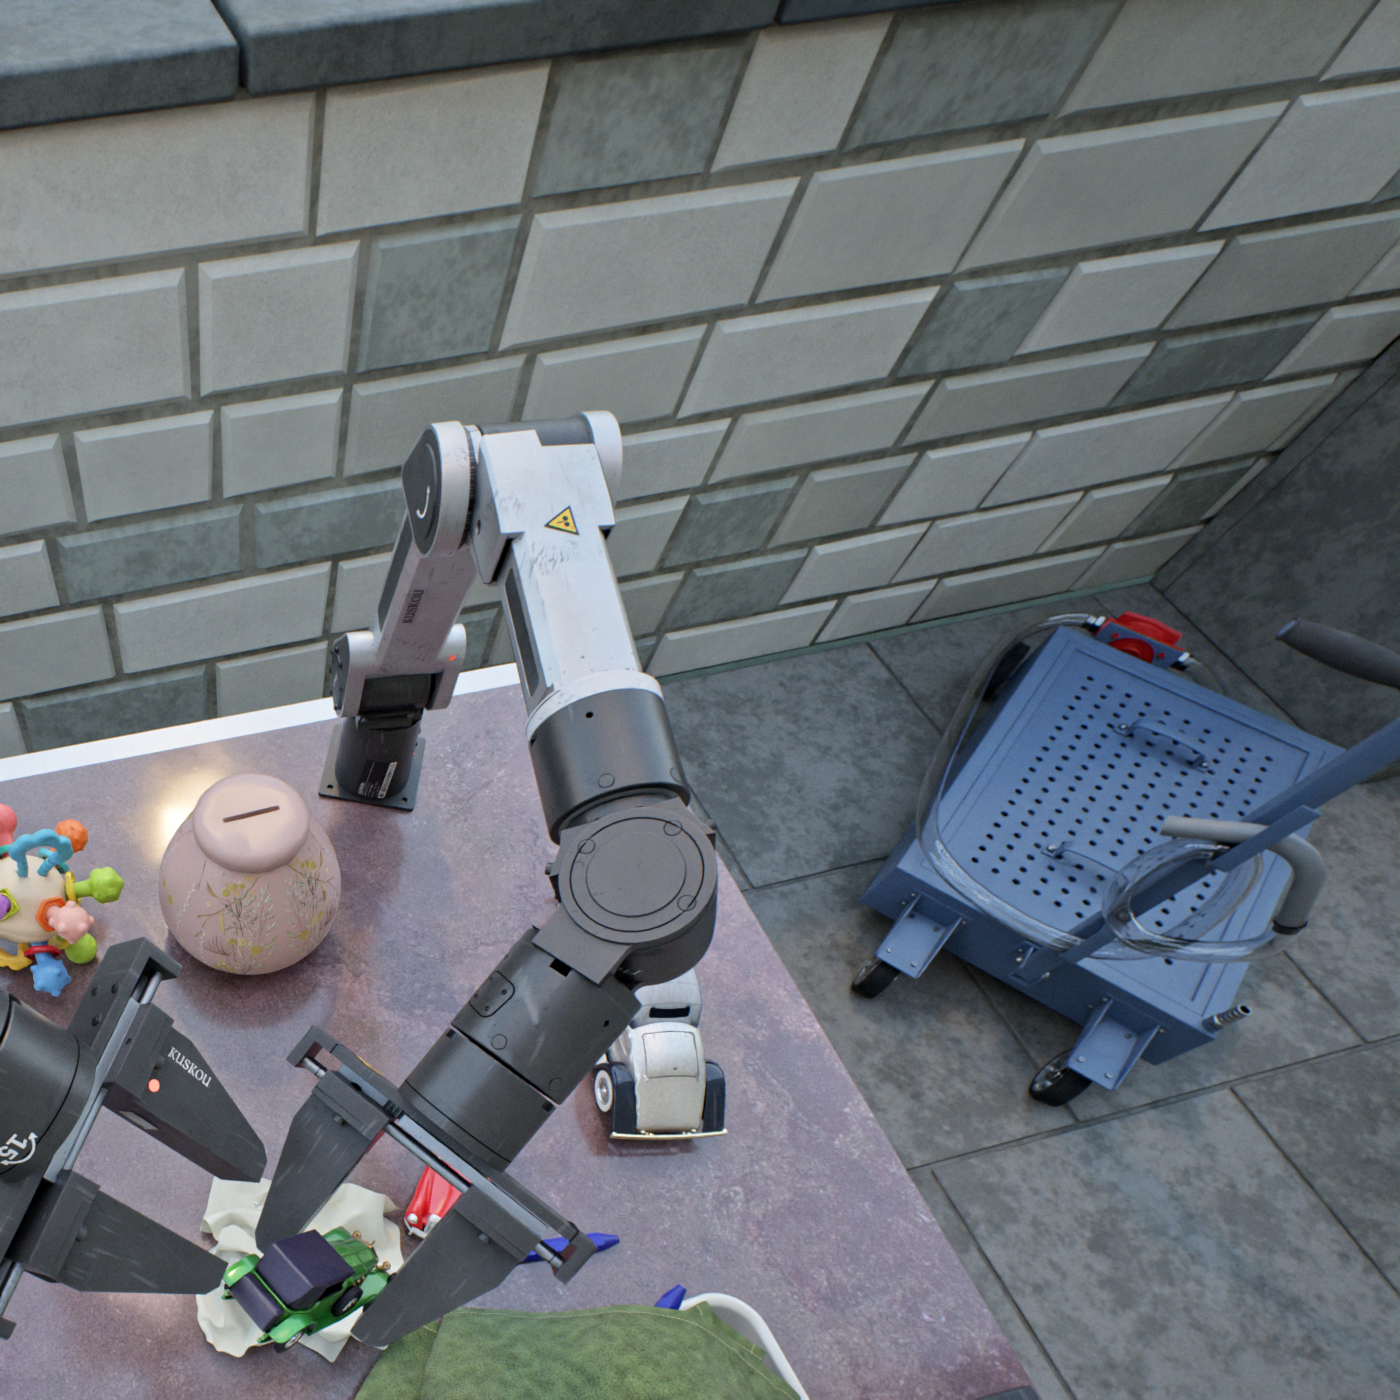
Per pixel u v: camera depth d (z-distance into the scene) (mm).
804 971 1770
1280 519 1975
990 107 1228
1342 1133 1613
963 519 1905
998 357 1572
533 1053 372
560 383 1415
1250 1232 1539
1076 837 1683
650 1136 692
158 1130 361
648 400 1477
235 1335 652
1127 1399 1427
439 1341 616
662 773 378
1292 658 2009
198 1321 660
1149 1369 1446
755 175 1237
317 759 891
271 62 987
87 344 1200
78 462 1343
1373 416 1809
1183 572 2163
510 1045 374
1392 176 1476
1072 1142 1612
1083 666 1872
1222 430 1859
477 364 1365
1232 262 1525
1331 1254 1521
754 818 1933
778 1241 680
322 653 1775
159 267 1156
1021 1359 1454
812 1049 749
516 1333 610
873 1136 715
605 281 1297
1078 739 1787
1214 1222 1547
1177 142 1331
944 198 1316
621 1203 694
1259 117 1330
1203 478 1971
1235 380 1752
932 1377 637
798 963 1778
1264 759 1759
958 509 1867
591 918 368
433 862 835
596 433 457
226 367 1268
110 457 1339
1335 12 1233
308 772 884
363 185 1124
